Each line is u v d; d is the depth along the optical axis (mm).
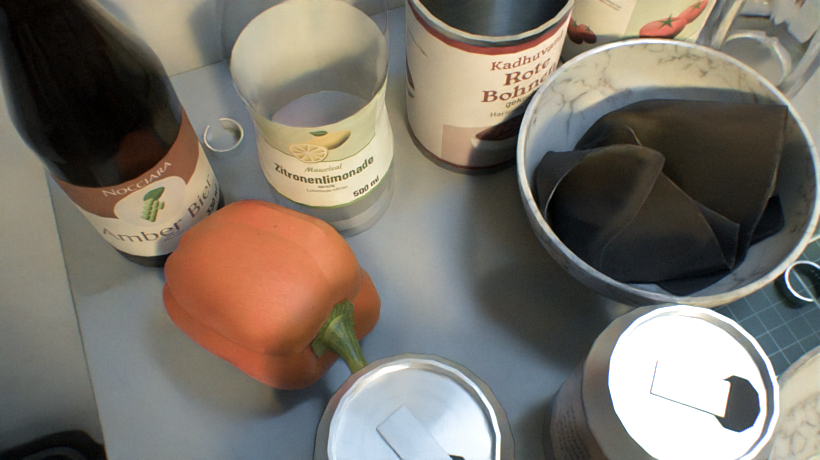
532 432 360
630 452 251
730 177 362
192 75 442
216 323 319
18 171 467
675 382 256
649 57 378
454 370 255
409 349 377
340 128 308
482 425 252
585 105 392
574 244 352
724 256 365
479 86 344
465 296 388
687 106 360
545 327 381
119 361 375
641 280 370
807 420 341
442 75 347
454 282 391
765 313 380
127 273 394
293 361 323
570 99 384
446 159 409
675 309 263
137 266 395
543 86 360
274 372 325
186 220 361
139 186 320
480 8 403
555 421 314
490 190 411
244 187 413
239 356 326
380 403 255
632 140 367
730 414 253
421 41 340
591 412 261
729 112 351
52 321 648
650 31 372
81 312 385
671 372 257
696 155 367
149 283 391
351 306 343
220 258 318
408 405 255
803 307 382
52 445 916
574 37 403
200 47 432
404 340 379
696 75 380
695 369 259
